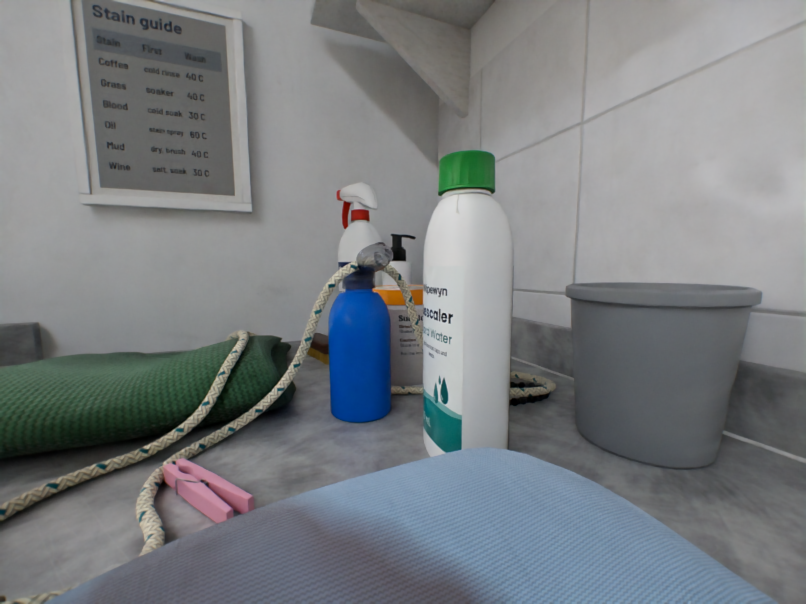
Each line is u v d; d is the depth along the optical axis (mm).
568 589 99
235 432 286
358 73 638
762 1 254
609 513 121
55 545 170
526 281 493
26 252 493
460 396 208
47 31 477
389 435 279
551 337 439
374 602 90
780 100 248
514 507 120
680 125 307
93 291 526
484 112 563
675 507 193
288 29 588
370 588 92
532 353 471
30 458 248
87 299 524
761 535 173
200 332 585
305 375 436
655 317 216
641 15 332
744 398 265
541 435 277
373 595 91
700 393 217
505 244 201
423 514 114
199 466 216
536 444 263
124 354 499
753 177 263
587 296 245
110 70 493
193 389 274
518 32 488
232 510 178
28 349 488
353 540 103
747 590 101
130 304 545
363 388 296
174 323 570
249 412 280
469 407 207
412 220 708
